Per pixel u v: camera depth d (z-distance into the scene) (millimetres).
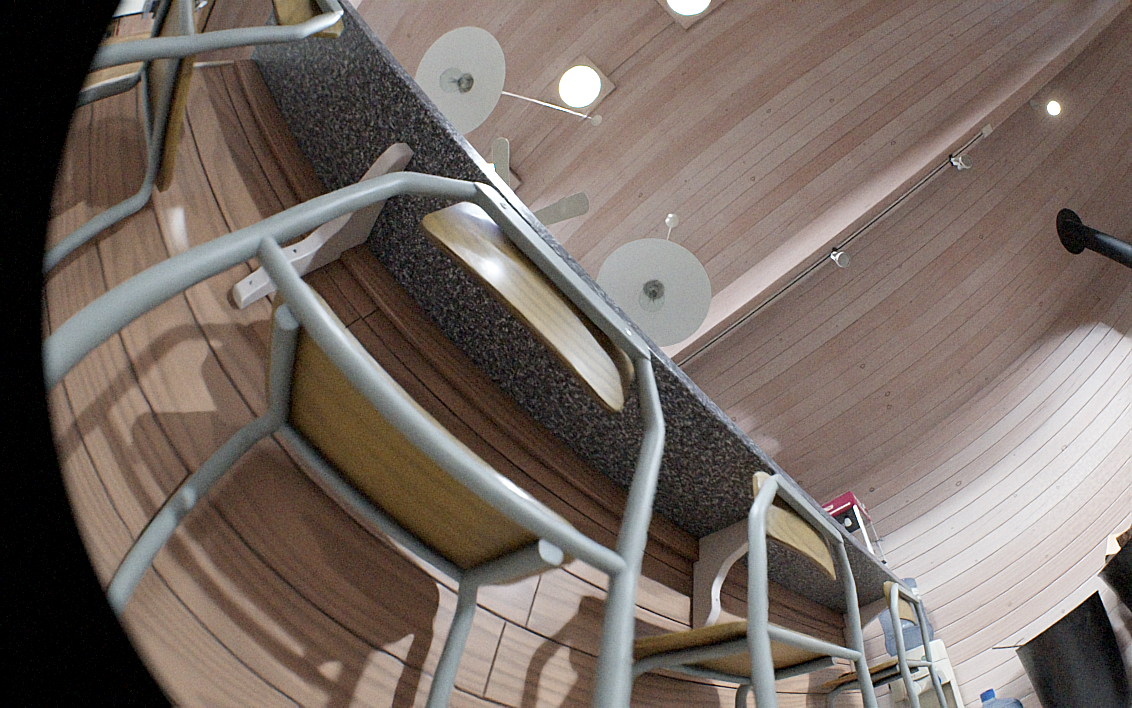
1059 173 1660
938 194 2071
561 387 587
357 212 400
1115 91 1248
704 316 1374
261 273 273
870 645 1291
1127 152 1299
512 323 540
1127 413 952
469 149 447
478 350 564
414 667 210
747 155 2552
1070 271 1673
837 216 2167
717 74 2617
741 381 2588
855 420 2302
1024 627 769
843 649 377
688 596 622
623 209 2912
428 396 473
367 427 208
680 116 2733
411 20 1957
